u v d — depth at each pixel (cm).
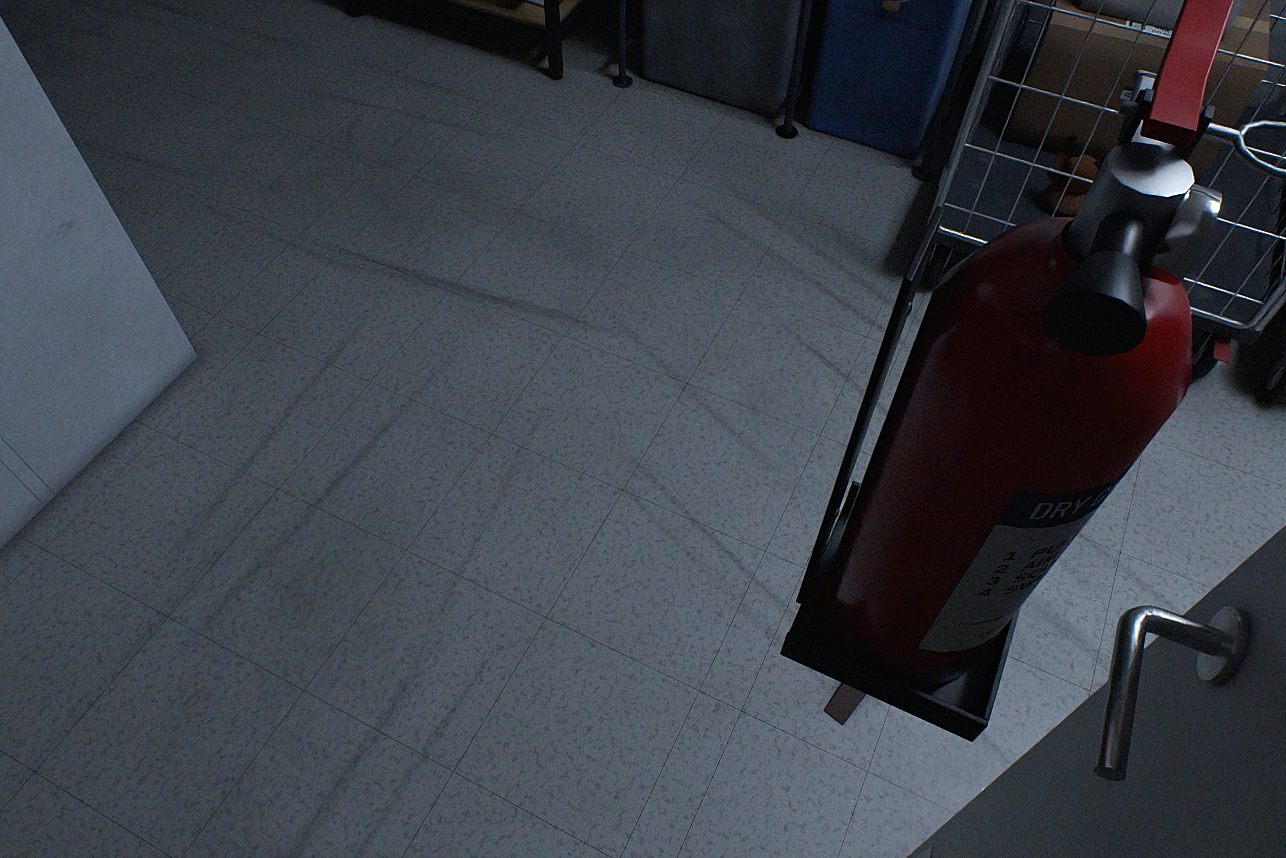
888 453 45.4
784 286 218.0
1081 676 163.2
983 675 58.4
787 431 193.4
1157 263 32.7
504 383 199.9
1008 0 160.3
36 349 166.0
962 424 38.5
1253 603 59.2
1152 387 35.3
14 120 147.1
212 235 225.5
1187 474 188.5
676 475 186.7
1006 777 101.3
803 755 154.5
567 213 231.8
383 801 149.4
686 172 241.7
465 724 156.8
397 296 214.4
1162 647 71.4
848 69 235.5
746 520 180.8
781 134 250.9
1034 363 35.2
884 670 56.8
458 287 216.4
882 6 217.9
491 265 220.8
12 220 152.9
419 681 161.1
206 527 178.3
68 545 175.6
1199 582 174.3
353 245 224.1
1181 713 63.7
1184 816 57.8
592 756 154.0
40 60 266.8
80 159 160.0
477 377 200.7
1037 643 166.7
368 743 154.7
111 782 150.5
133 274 179.2
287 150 244.7
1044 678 162.9
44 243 159.7
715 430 193.3
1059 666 164.2
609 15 284.6
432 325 209.4
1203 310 187.9
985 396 36.8
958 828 114.2
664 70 260.1
